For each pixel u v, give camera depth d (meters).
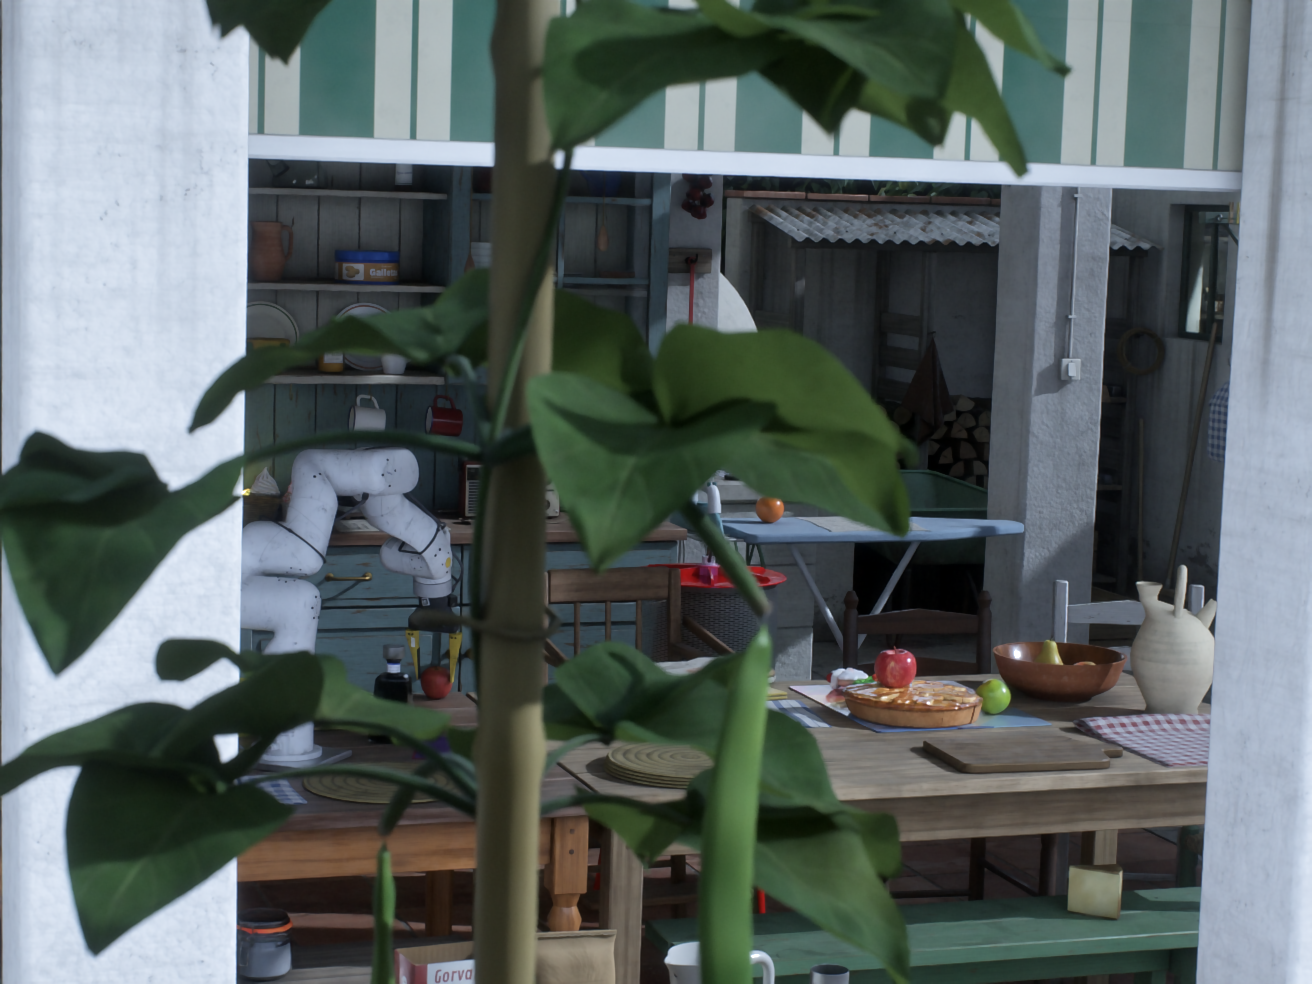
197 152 2.804
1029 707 5.220
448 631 5.051
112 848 0.747
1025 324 7.435
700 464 0.651
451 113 3.183
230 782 0.791
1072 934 4.659
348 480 4.614
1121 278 11.941
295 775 0.789
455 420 6.843
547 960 2.777
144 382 2.815
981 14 0.721
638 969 4.402
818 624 10.276
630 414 0.707
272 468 6.933
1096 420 7.500
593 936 2.804
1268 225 3.438
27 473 0.706
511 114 0.743
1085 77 3.462
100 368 2.797
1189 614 5.127
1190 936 4.703
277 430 6.925
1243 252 3.497
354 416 6.752
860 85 0.667
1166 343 11.564
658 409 0.813
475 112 3.193
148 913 0.721
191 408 2.835
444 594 5.026
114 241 2.786
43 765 0.769
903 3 0.669
